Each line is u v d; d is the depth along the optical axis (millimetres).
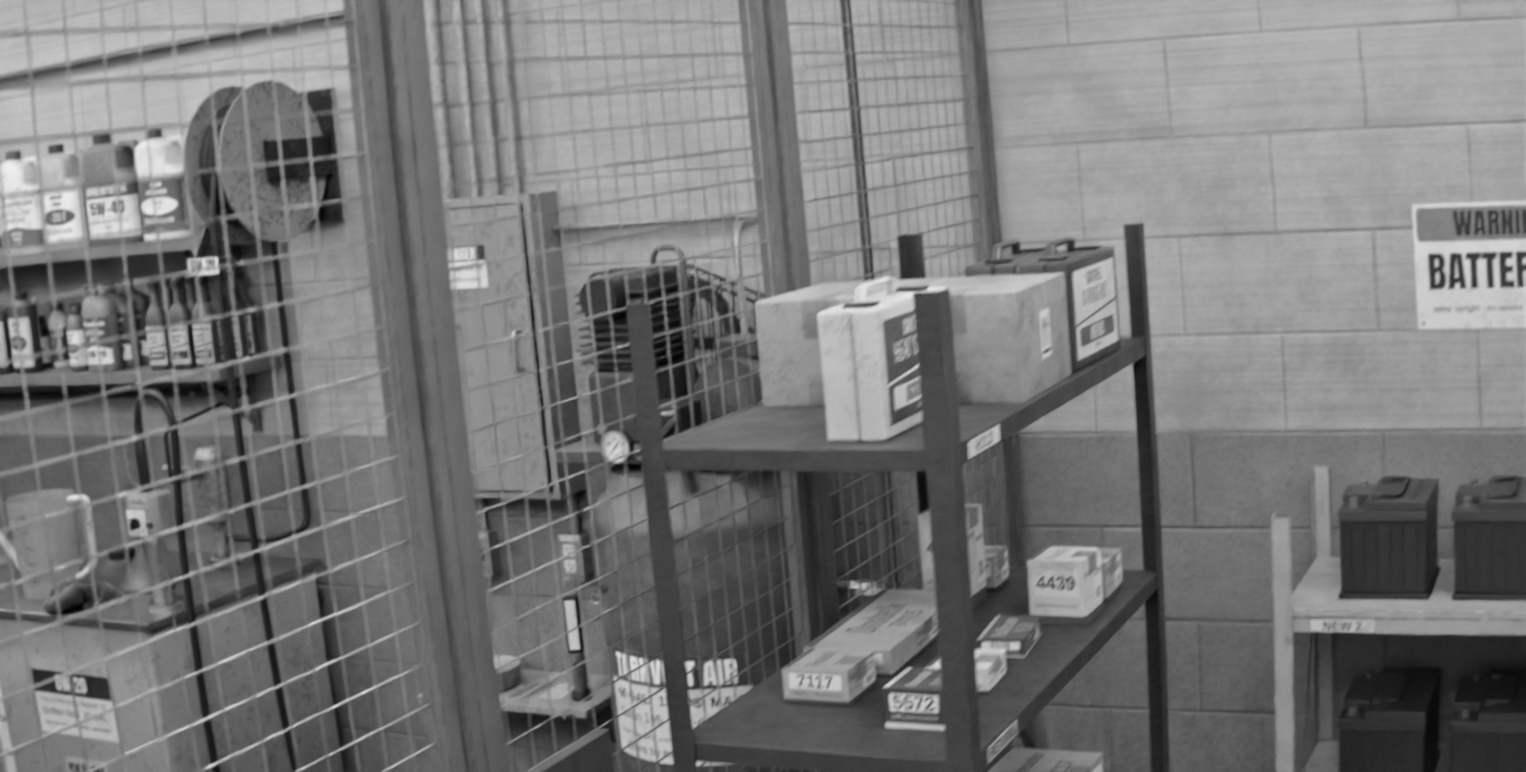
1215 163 3685
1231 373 3745
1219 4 3622
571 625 4343
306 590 4802
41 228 4896
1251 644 3820
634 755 3941
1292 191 3623
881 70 3971
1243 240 3686
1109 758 4006
